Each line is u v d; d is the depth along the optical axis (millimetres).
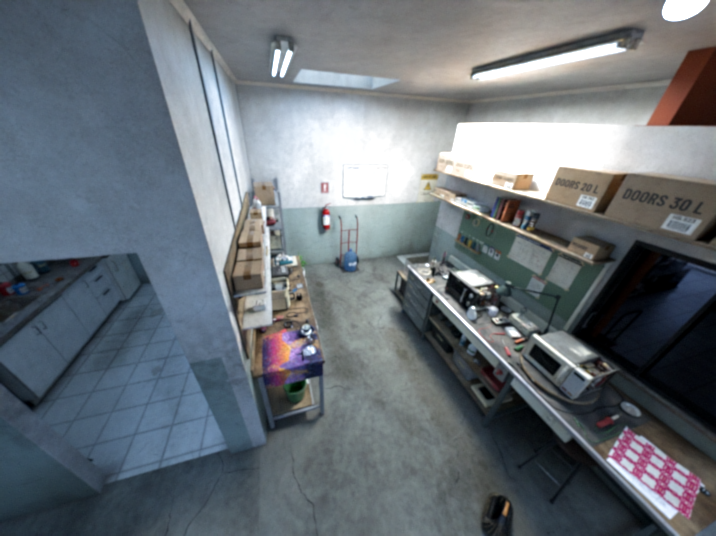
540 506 2043
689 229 1414
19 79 813
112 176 1010
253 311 1921
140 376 2921
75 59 827
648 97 2477
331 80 3544
